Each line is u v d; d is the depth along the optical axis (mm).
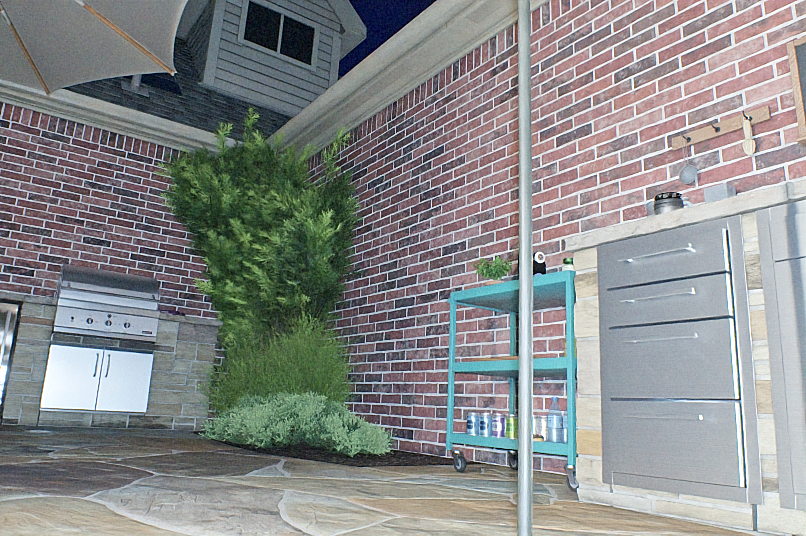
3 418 4146
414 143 4519
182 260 5884
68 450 2754
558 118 3340
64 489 1691
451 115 4191
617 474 1915
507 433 2650
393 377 4209
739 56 2515
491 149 3771
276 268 4434
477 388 3497
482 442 2671
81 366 4458
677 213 1873
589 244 2150
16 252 5038
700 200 2558
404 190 4524
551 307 3145
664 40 2845
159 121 5614
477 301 3004
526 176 977
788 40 2354
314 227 4181
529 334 917
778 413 1555
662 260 1897
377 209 4798
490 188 3712
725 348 1682
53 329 4424
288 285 4356
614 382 1963
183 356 4964
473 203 3828
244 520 1434
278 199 4711
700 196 2561
